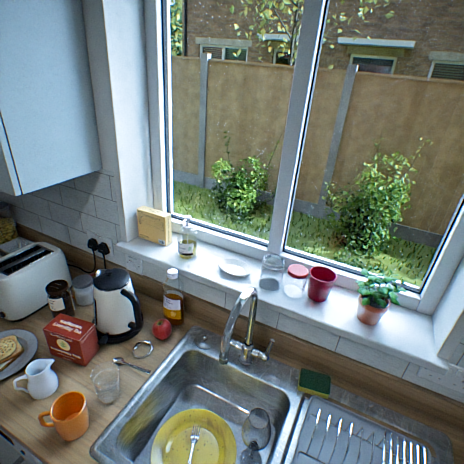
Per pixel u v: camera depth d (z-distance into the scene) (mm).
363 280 1045
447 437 865
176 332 1137
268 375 1004
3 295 1051
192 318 1204
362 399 950
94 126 1041
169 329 1085
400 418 906
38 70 829
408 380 917
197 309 1187
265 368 1026
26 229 1521
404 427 883
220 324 1164
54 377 901
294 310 967
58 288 1075
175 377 1047
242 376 1018
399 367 912
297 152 962
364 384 978
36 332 1086
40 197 1378
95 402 885
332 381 1003
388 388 943
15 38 759
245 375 1010
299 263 1122
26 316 1127
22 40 774
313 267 1018
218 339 1120
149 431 964
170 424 987
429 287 948
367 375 958
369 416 908
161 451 918
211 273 1102
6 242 1427
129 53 987
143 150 1176
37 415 841
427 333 918
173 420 998
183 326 1165
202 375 1108
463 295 791
